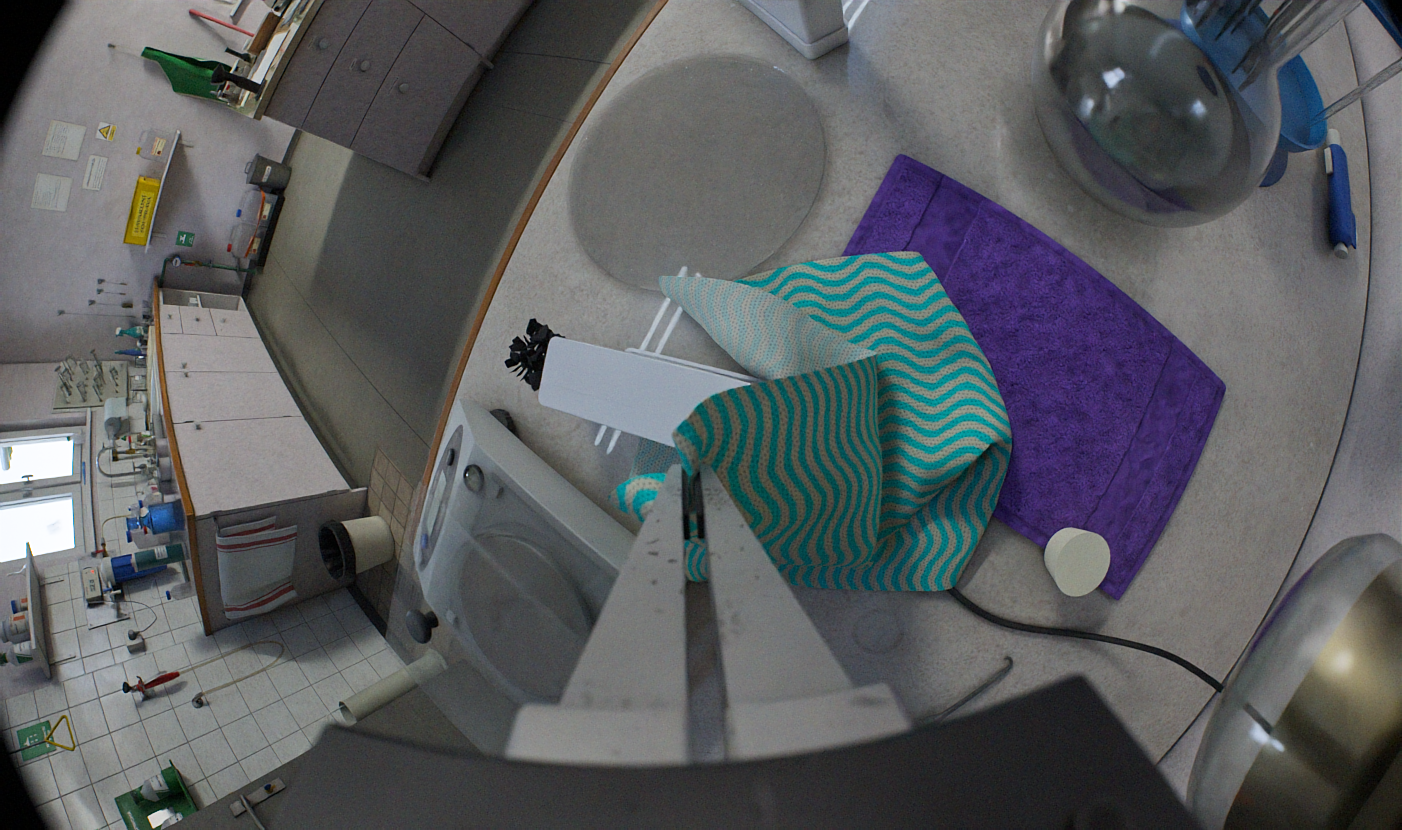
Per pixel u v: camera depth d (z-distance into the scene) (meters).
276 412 1.506
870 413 0.228
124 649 0.521
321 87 0.786
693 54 0.282
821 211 0.267
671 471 0.143
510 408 0.342
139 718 0.427
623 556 0.271
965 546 0.246
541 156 1.253
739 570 0.090
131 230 0.932
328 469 1.497
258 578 1.076
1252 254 0.171
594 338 0.316
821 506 0.199
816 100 0.261
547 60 1.238
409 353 1.465
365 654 1.445
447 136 1.385
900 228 0.251
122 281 1.055
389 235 1.497
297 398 1.786
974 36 0.222
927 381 0.246
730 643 0.069
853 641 0.278
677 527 0.108
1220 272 0.184
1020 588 0.245
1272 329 0.170
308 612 1.389
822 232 0.268
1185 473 0.203
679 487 0.131
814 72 0.259
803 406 0.190
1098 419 0.223
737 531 0.106
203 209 1.472
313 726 1.005
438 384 1.420
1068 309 0.224
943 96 0.236
